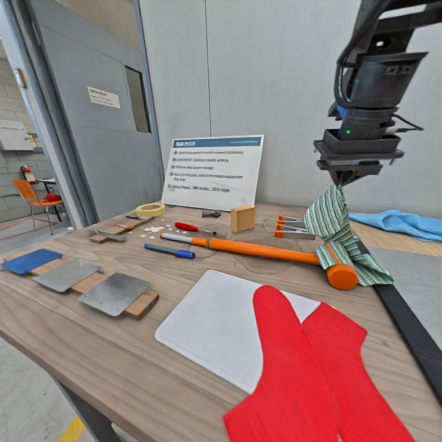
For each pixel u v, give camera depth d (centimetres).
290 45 57.5
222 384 17.7
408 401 16.4
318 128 62.8
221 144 71.6
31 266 34.6
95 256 40.0
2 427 75.1
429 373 17.8
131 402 16.5
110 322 24.4
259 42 60.2
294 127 65.3
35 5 100.1
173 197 76.2
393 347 20.9
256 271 34.4
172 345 21.2
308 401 15.8
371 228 52.8
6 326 24.0
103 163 145.8
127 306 25.3
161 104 81.3
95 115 135.4
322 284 30.9
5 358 100.5
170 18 67.4
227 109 71.6
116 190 159.3
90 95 130.4
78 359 20.0
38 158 331.8
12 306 27.1
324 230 31.8
